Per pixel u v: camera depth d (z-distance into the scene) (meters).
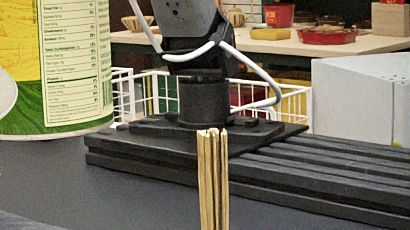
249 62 0.920
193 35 0.900
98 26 0.389
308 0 5.971
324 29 3.594
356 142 0.932
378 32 3.733
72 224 0.819
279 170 0.835
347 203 0.792
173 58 0.911
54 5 0.369
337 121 2.030
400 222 0.748
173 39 0.928
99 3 0.388
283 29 3.740
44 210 0.867
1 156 1.107
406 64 1.993
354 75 1.914
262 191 0.856
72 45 0.378
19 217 0.791
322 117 2.107
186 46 0.924
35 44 0.372
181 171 0.933
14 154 1.114
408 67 1.945
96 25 0.388
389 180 0.780
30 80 0.376
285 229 0.776
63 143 1.163
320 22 5.577
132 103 2.615
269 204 0.852
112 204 0.877
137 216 0.835
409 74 1.843
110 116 0.410
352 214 0.784
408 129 1.743
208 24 0.901
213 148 0.664
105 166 1.021
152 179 0.963
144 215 0.837
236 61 0.968
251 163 0.864
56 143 1.165
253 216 0.818
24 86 0.377
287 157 0.897
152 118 1.036
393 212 0.758
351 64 2.014
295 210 0.829
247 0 6.365
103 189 0.933
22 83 0.376
